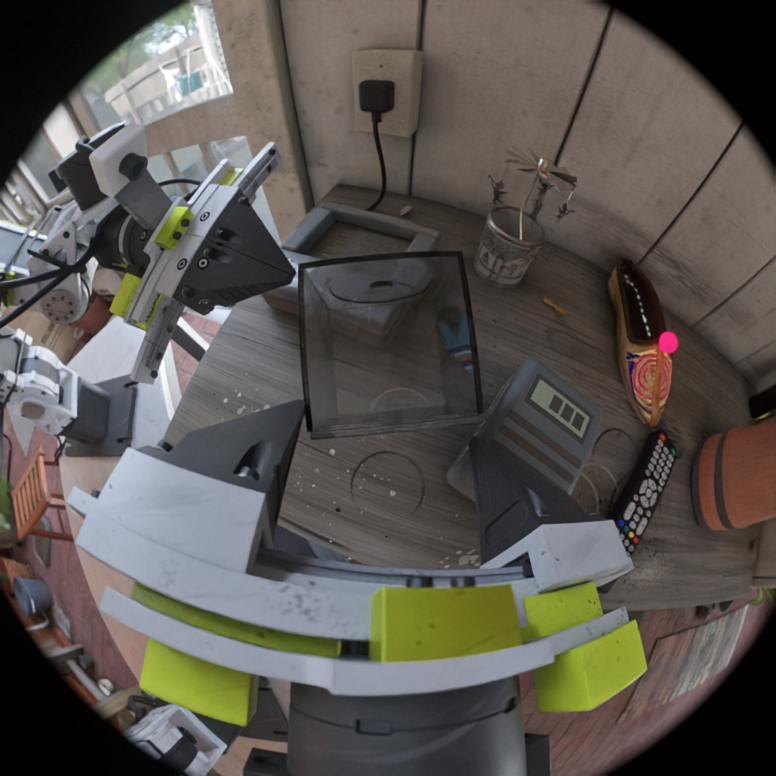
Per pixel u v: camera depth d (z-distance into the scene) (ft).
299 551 2.043
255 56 0.531
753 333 0.733
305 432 0.820
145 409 1.024
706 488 0.648
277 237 2.341
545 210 1.020
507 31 0.364
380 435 0.823
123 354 1.122
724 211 0.461
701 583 0.574
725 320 0.842
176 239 0.425
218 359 0.896
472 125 0.788
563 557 0.221
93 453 0.894
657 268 0.930
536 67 0.459
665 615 2.329
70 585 2.097
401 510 0.751
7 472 2.452
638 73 0.275
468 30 0.405
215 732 0.354
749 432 0.515
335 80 0.709
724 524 0.536
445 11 0.348
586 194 0.845
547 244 1.145
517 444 0.562
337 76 0.689
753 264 0.500
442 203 1.219
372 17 0.410
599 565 0.218
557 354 0.932
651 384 0.800
